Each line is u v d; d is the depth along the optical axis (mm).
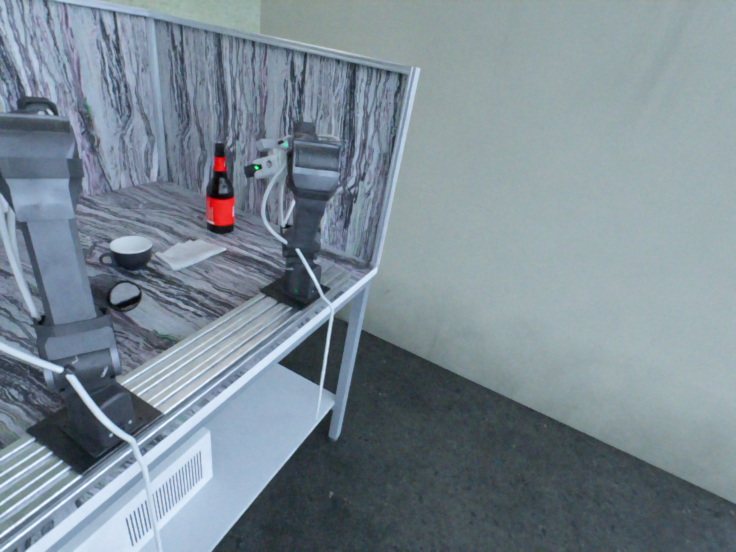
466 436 1844
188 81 1365
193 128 1436
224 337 827
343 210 1278
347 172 1219
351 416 1830
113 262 1001
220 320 869
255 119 1298
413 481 1603
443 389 2083
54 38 1130
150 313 908
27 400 668
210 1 1671
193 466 1126
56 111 715
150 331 858
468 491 1606
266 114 1272
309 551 1319
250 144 1346
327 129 1194
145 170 1523
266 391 1576
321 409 1547
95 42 1222
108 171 1399
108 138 1358
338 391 1552
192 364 747
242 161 1391
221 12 1735
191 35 1287
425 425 1859
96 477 567
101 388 555
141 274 1030
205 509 1159
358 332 1408
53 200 444
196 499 1179
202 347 789
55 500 519
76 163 462
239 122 1332
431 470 1660
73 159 457
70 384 526
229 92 1304
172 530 1098
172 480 1060
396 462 1664
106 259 1060
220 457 1305
